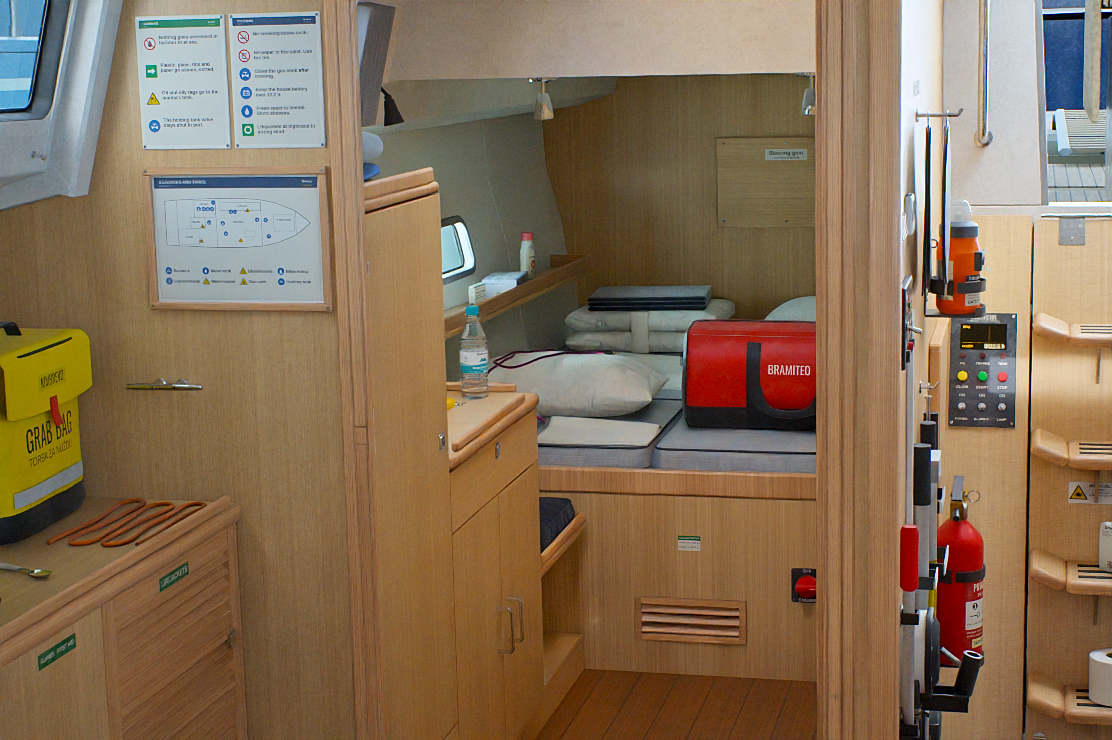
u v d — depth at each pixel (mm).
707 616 5122
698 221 7062
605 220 7145
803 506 4995
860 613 3156
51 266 3399
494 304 5868
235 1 3233
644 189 7090
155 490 3425
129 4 3280
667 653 5153
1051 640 4295
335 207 3241
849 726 3180
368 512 3322
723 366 5173
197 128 3285
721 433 5211
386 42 4501
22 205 3372
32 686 2692
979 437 4440
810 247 6981
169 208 3322
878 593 3129
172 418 3393
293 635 3409
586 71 4754
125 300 3376
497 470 4267
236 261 3309
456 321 5538
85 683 2843
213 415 3373
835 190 3036
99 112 3304
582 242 7180
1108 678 4099
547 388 5415
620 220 7132
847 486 3113
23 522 3111
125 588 2930
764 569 5049
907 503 3481
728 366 5170
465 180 6333
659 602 5130
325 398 3317
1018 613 4325
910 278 3320
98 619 2879
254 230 3292
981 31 4451
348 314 3270
